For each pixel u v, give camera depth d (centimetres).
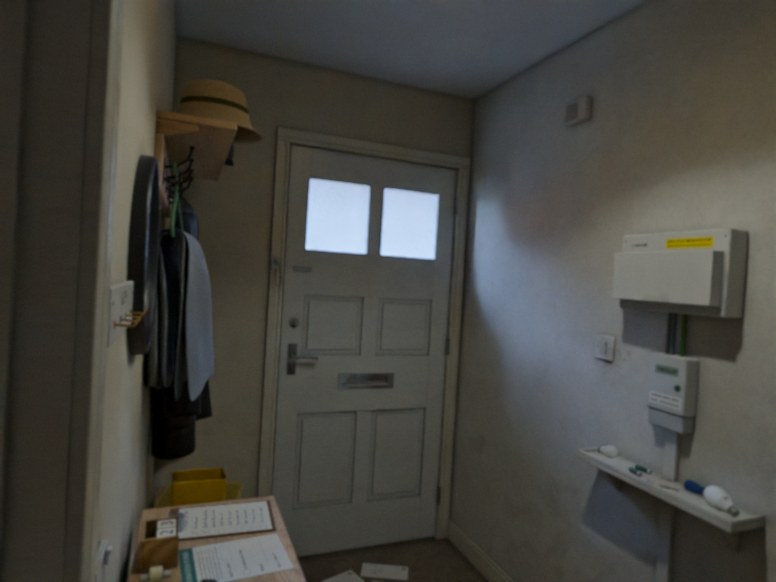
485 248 260.1
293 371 245.2
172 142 156.4
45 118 45.4
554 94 216.0
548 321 212.4
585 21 189.6
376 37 212.0
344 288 253.9
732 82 144.5
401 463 269.6
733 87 144.2
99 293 48.1
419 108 265.7
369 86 255.1
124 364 89.0
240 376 236.5
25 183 45.0
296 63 241.1
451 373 276.2
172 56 199.4
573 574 192.1
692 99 155.9
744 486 136.0
